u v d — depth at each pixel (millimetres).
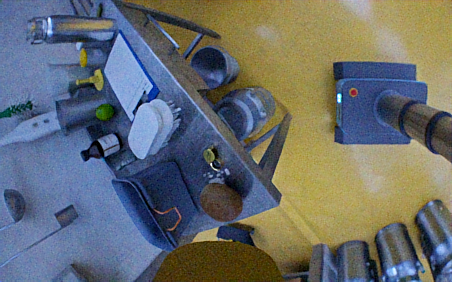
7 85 288
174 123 344
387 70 634
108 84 425
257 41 1006
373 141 803
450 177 619
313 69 932
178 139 372
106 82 427
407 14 495
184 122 346
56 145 422
